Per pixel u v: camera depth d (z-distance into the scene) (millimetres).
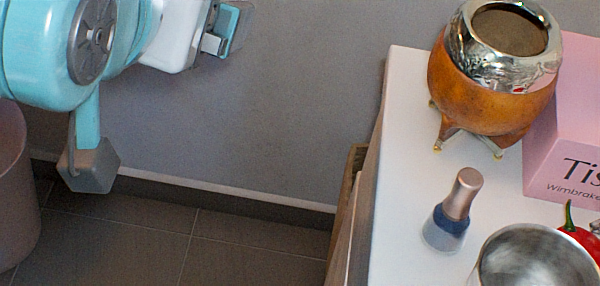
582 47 557
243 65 1202
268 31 1138
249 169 1416
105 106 1331
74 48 279
